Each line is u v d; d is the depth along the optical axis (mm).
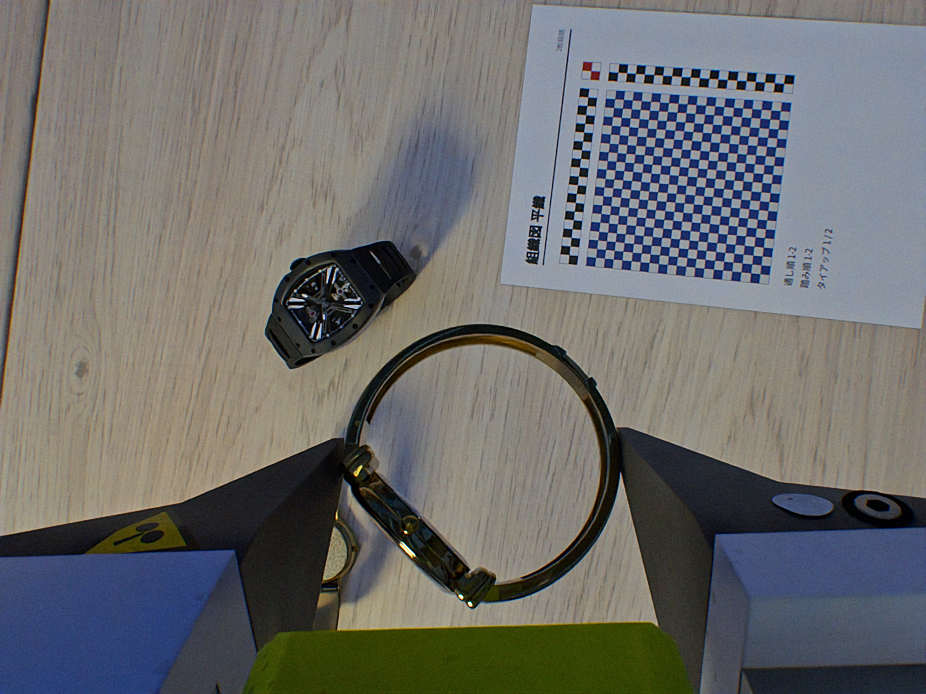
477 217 353
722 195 336
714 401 338
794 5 332
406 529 119
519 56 349
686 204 339
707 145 337
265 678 51
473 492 354
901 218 326
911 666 74
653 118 340
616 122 343
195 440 373
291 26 364
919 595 71
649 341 342
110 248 379
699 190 338
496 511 353
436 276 356
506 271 350
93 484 381
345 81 361
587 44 344
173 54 373
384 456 360
